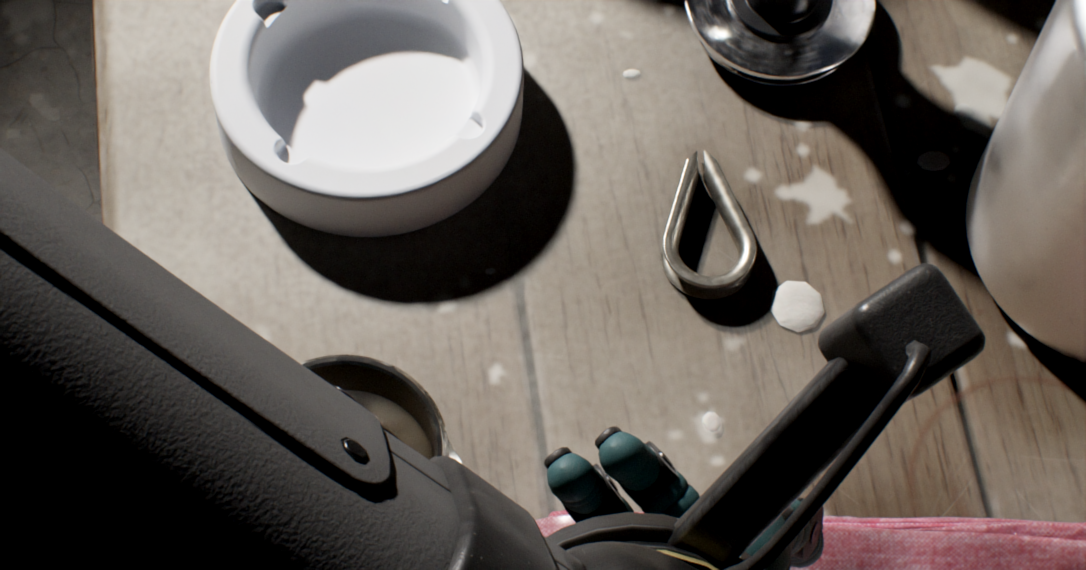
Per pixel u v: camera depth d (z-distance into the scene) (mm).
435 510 255
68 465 232
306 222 626
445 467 280
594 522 368
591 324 618
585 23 672
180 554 235
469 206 636
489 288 623
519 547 257
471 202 635
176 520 235
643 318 620
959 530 567
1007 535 566
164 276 264
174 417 237
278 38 653
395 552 245
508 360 611
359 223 620
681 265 617
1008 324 623
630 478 478
